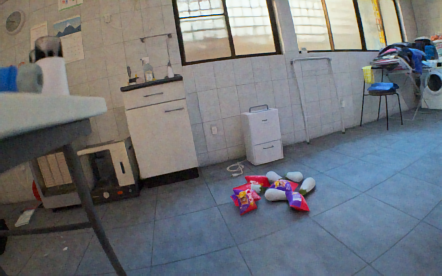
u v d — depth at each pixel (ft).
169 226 3.757
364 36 8.190
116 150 5.002
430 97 8.325
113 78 5.860
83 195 1.231
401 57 6.868
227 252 2.856
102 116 5.935
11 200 5.351
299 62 7.253
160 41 6.039
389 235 2.280
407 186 3.215
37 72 0.624
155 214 4.278
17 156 0.549
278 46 7.219
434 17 7.527
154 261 2.817
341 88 7.895
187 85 6.441
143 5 5.725
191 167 5.753
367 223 2.696
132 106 5.150
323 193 3.921
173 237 3.398
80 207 4.919
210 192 4.990
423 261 1.593
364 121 8.484
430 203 2.487
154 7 5.819
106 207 4.819
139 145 5.331
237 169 6.126
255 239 3.042
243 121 6.347
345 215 3.061
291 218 3.382
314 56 7.377
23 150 0.590
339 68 7.742
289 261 2.440
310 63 7.371
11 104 0.437
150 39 5.955
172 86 5.327
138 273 2.566
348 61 7.821
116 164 5.047
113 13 5.537
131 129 5.224
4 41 4.600
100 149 4.896
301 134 7.680
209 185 5.394
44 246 3.132
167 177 5.861
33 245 3.121
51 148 0.797
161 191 5.447
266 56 6.917
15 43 4.758
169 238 3.380
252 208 3.889
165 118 5.401
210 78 6.580
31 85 0.599
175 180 5.929
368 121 8.558
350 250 2.309
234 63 6.692
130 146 5.523
